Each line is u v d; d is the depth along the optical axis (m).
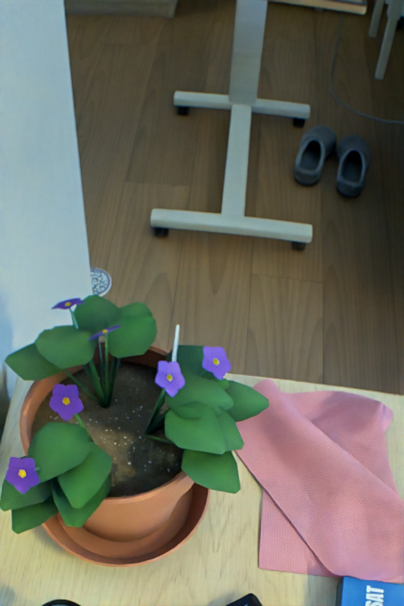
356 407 0.670
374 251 1.829
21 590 0.633
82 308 0.563
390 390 1.673
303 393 0.701
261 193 1.897
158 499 0.528
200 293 1.763
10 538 0.649
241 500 0.663
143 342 0.523
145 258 1.803
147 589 0.634
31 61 0.625
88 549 0.641
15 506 0.508
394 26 1.882
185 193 1.892
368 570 0.629
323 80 2.115
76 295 1.050
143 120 2.013
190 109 2.035
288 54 2.170
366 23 2.279
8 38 0.545
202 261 1.801
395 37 2.249
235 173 1.814
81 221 1.005
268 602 0.631
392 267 1.810
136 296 1.758
